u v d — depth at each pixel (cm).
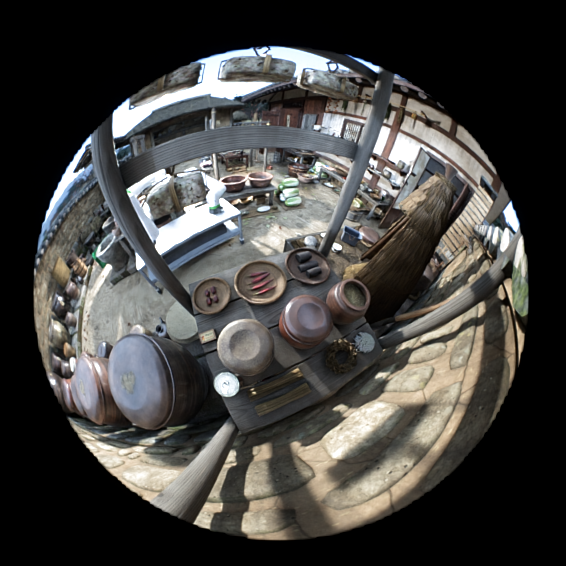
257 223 206.3
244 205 228.8
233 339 36.4
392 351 63.6
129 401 30.2
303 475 14.5
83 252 137.3
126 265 139.0
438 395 14.2
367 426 22.6
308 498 7.7
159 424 31.8
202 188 32.7
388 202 231.8
